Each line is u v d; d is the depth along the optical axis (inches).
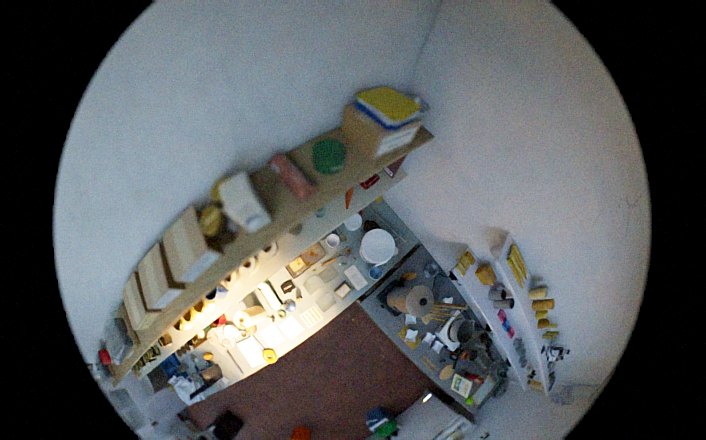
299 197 16.98
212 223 12.46
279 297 39.66
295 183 16.78
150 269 9.94
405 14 8.87
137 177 6.39
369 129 17.79
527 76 7.42
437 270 46.03
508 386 36.47
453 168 27.33
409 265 47.24
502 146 17.14
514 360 25.17
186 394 18.38
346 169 20.70
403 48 14.49
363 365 64.75
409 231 50.68
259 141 16.05
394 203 50.13
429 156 30.24
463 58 12.63
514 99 11.25
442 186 32.10
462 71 14.35
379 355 67.41
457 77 15.65
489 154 19.80
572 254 11.70
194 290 13.27
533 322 17.98
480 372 36.92
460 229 34.24
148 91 3.05
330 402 55.21
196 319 19.50
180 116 7.04
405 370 65.48
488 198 24.28
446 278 47.43
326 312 40.24
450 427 28.95
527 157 14.45
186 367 24.09
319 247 45.26
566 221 11.89
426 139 25.30
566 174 9.67
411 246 49.21
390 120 16.81
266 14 4.66
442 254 44.71
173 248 11.48
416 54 16.40
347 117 19.47
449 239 39.12
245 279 25.88
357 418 52.45
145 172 7.01
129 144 4.09
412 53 15.95
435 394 60.23
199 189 14.12
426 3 7.13
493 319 29.12
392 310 39.75
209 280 14.08
